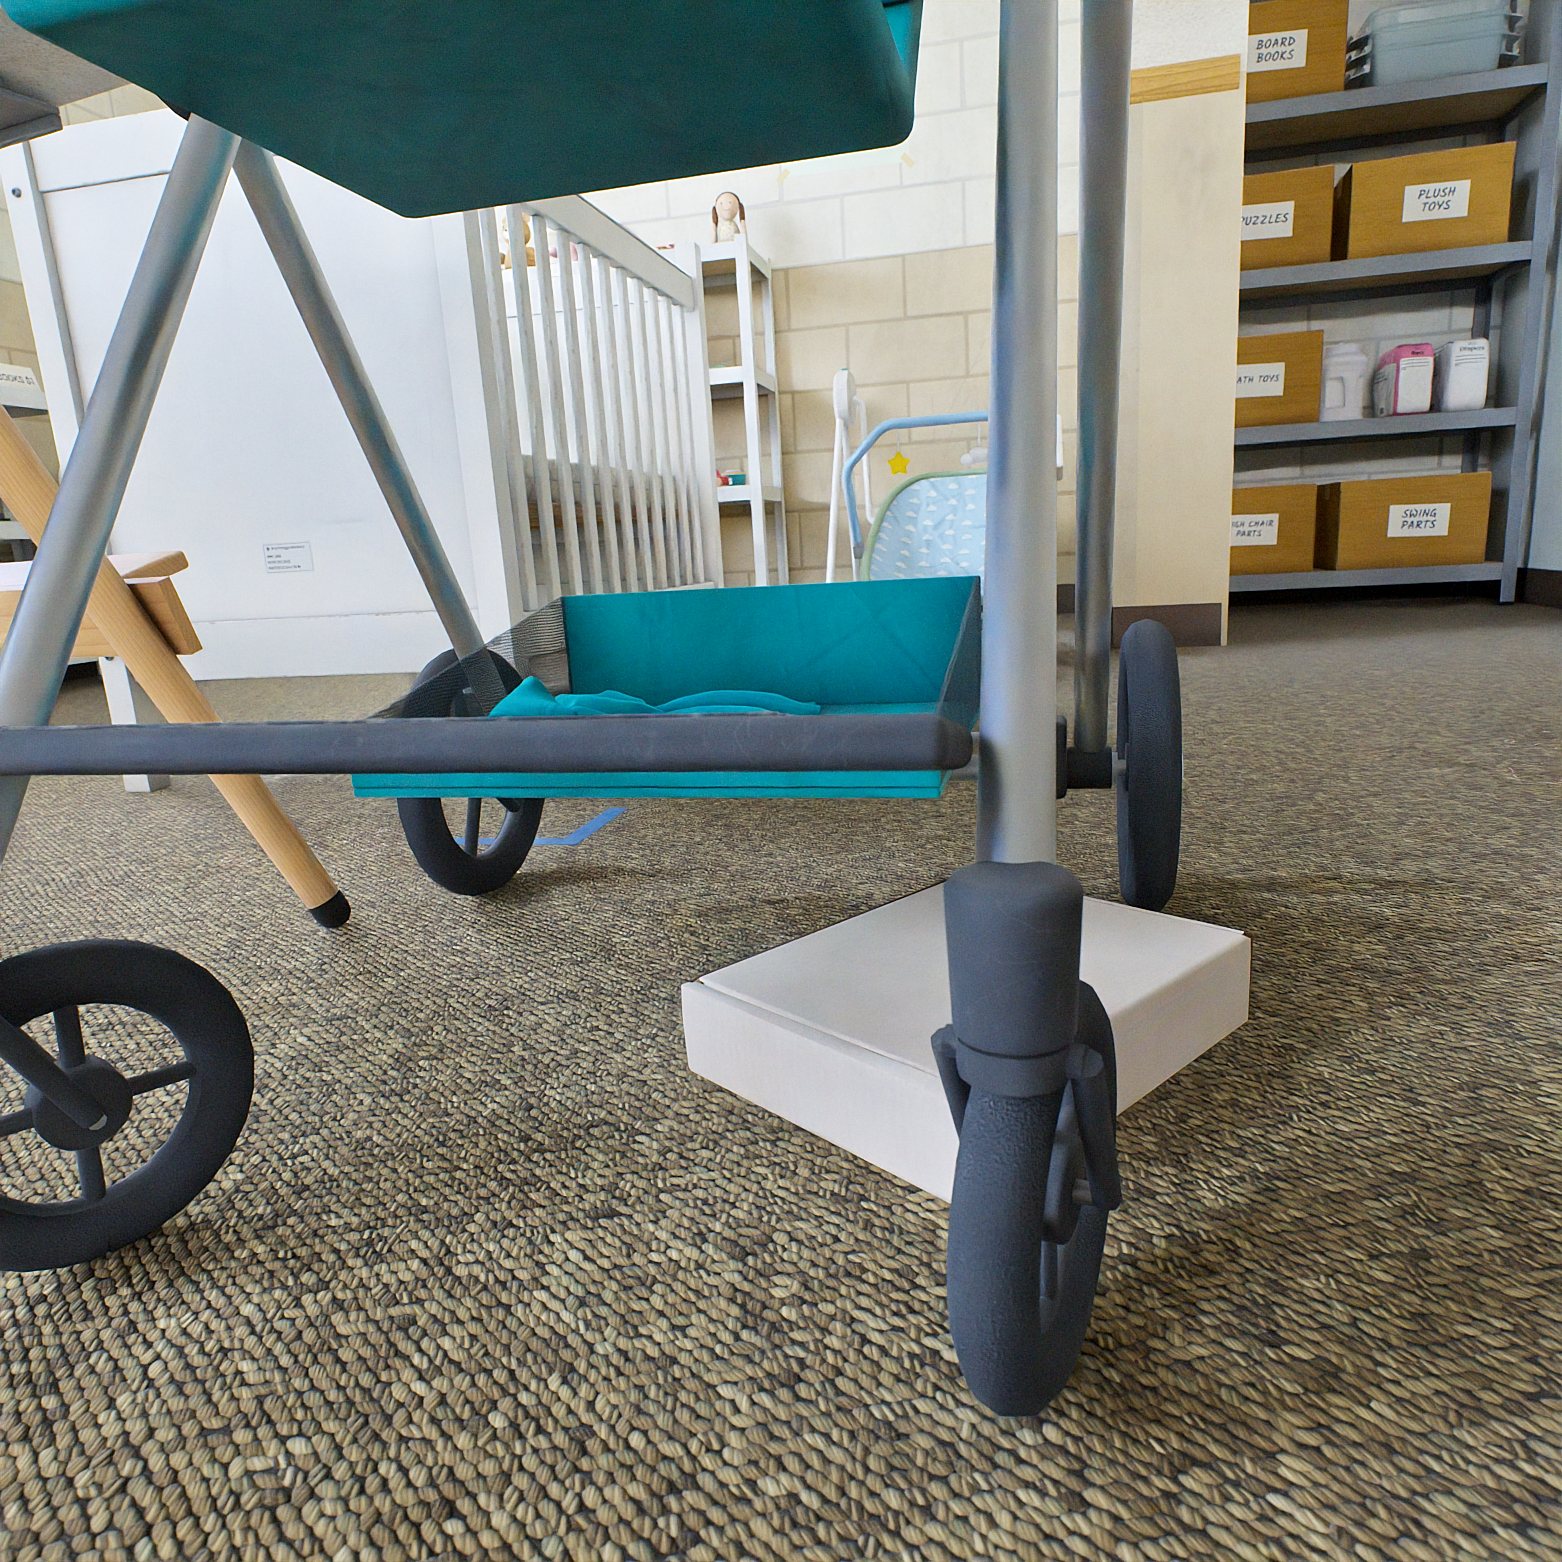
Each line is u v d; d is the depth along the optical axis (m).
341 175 0.564
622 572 2.377
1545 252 2.915
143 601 0.828
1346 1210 0.476
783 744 0.302
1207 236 2.386
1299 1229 0.465
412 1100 0.624
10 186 1.397
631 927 0.889
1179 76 2.321
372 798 1.444
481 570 1.381
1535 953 0.732
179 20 0.402
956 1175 0.331
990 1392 0.331
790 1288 0.448
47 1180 0.563
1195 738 1.513
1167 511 2.536
